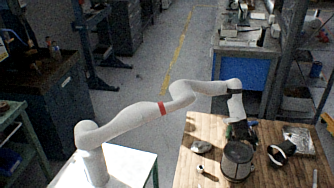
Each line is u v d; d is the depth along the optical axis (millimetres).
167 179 2230
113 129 986
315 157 1321
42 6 2693
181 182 1208
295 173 1244
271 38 2482
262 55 2282
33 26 2591
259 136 1446
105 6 3249
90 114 2740
